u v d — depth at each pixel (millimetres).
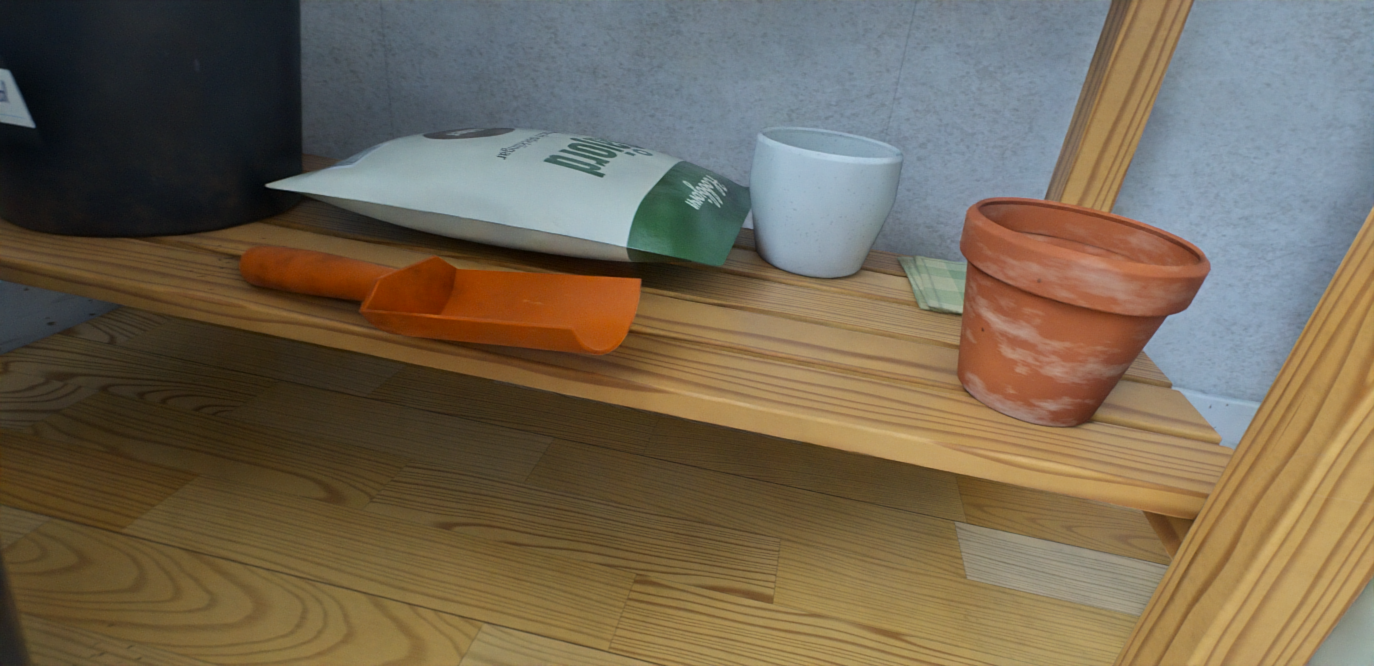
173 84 385
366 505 506
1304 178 600
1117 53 488
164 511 477
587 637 426
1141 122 503
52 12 342
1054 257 291
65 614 398
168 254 399
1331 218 610
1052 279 295
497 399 652
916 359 392
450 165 422
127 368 626
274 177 462
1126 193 631
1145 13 474
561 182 414
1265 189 609
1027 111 617
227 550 453
